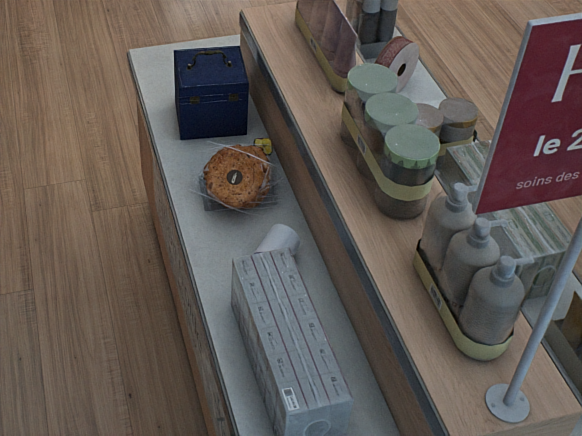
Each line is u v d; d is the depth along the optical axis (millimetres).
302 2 1850
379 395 1399
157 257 2295
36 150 2622
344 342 1478
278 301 1387
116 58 2985
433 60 2972
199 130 1867
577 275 1589
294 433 1277
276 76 1762
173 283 2036
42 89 2852
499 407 1180
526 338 1271
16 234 2359
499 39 3068
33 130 2693
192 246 1645
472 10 3213
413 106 1460
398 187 1404
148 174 2226
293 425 1260
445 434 1154
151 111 1956
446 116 1741
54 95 2828
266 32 1884
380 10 2043
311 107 1685
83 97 2819
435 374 1225
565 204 2442
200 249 1639
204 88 1790
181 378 2012
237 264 1446
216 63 1845
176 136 1890
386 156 1397
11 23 3153
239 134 1888
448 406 1186
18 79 2894
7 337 2101
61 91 2844
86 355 2061
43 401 1967
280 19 1923
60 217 2407
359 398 1395
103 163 2577
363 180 1528
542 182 869
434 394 1200
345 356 1456
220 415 1583
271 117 1834
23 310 2163
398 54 1905
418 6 3235
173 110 1959
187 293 1791
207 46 2151
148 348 2076
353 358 1453
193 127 1859
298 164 1682
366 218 1457
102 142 2649
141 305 2174
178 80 1803
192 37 3082
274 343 1325
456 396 1198
